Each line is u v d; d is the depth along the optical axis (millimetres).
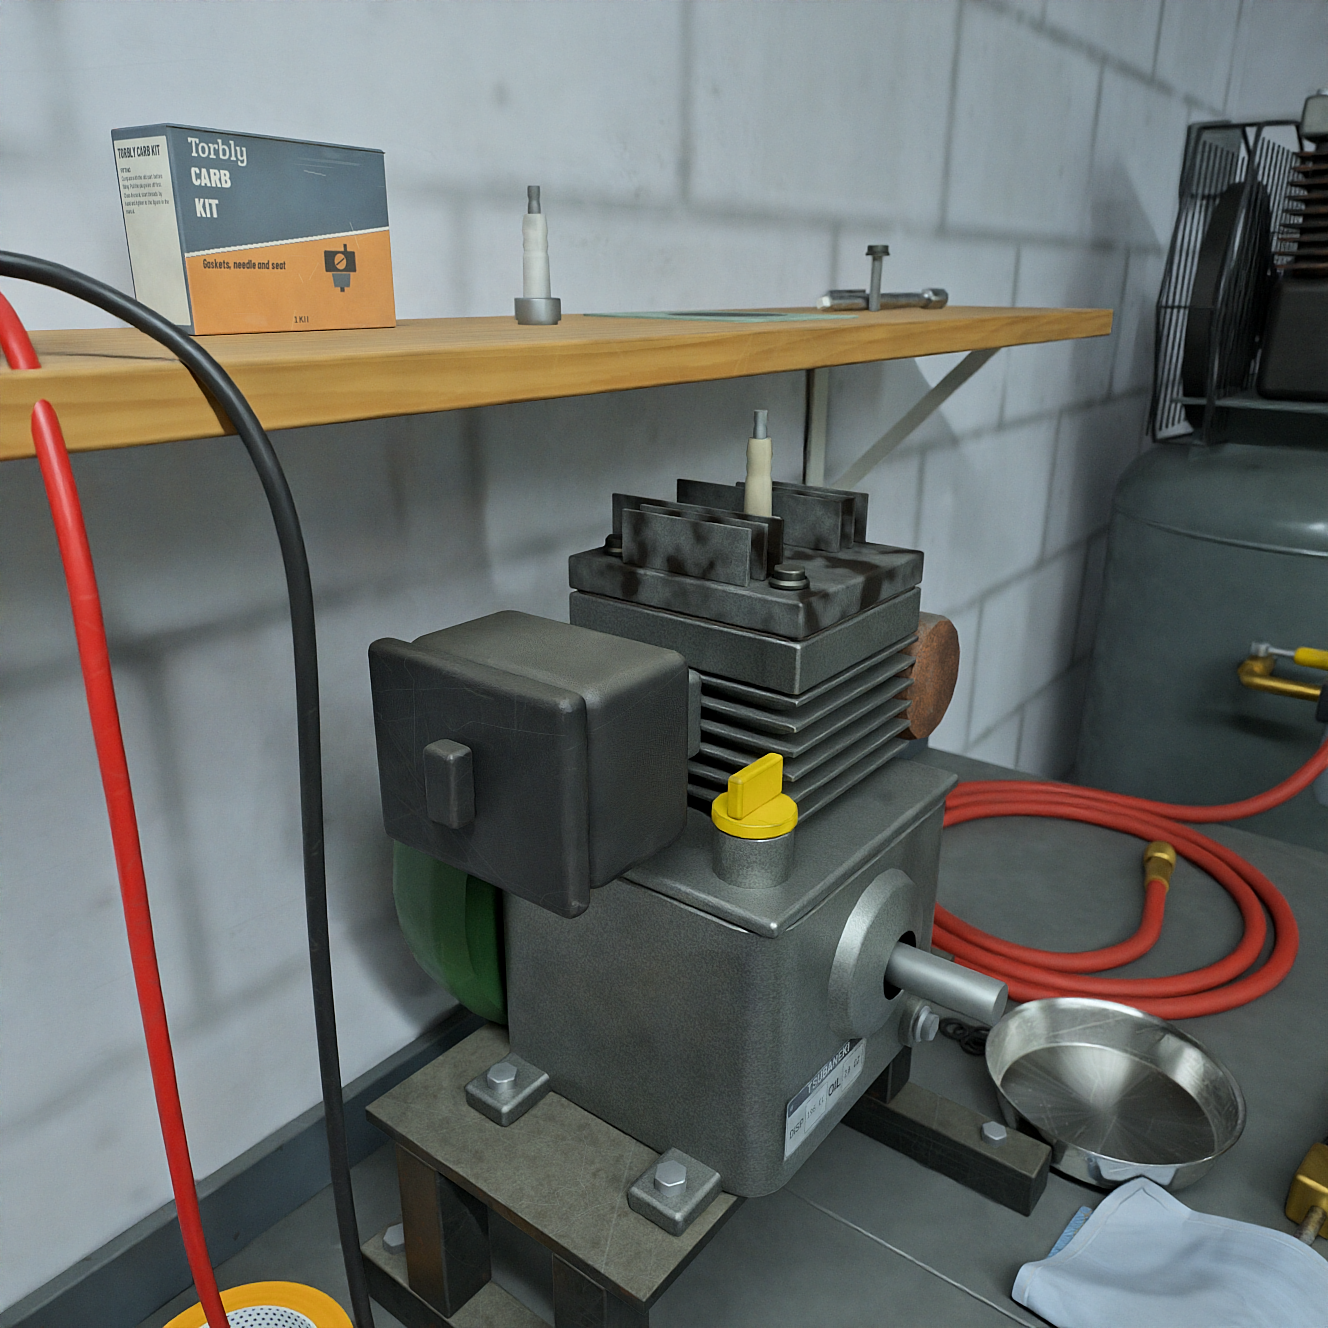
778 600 432
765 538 449
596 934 474
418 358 339
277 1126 621
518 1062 530
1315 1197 604
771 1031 436
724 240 779
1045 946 873
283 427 307
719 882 438
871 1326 555
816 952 444
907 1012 541
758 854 428
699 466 812
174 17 453
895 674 532
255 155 402
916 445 1098
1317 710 1112
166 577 500
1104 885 961
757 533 450
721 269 783
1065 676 1689
